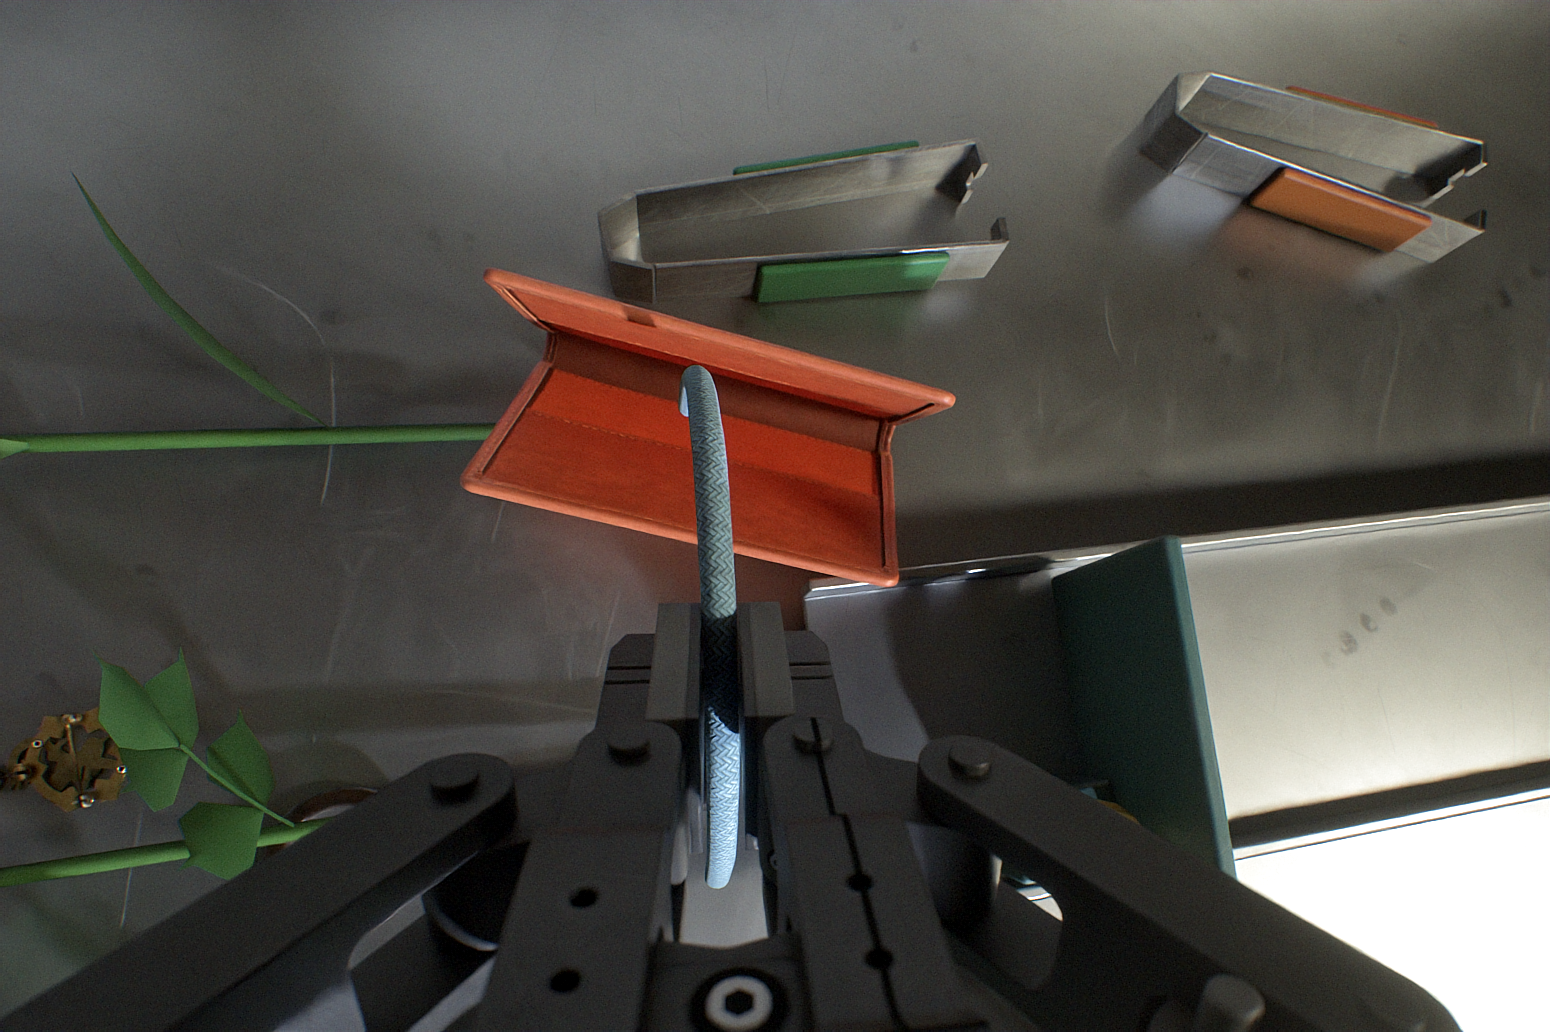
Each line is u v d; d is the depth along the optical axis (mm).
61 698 283
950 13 369
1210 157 368
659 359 324
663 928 89
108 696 228
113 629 288
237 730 276
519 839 101
